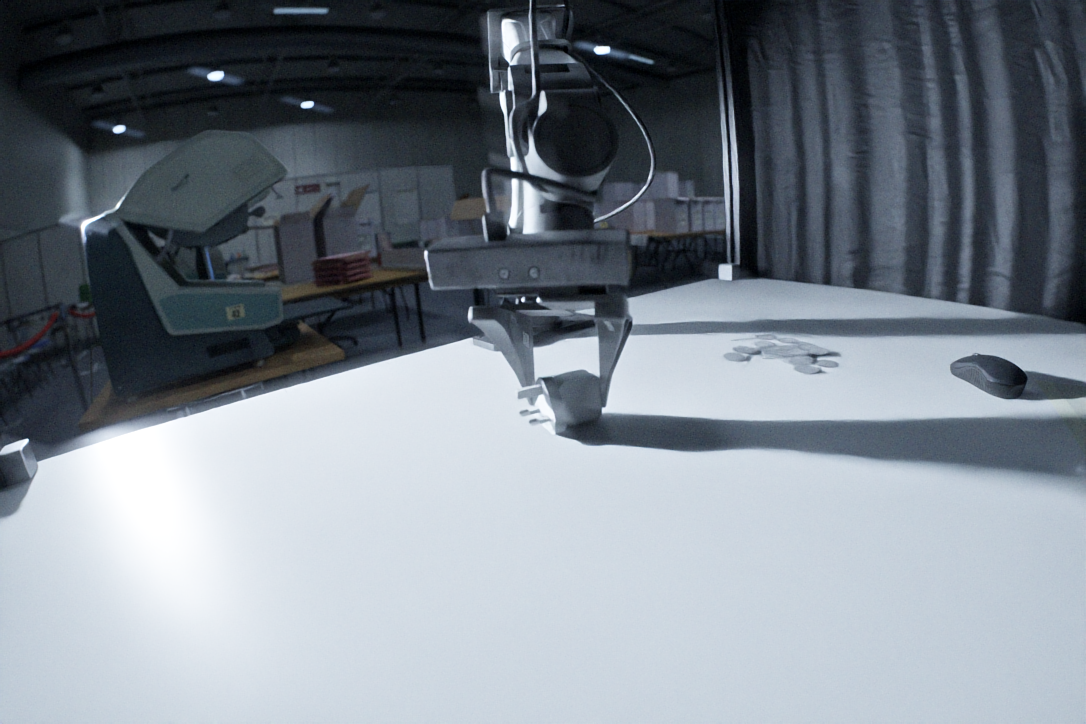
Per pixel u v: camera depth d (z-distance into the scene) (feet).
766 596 0.664
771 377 1.588
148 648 0.498
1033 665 0.366
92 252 2.567
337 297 7.945
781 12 2.889
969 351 1.644
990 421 1.062
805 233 3.342
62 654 0.402
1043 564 0.531
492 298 20.466
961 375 1.368
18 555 0.583
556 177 0.977
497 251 0.917
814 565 0.711
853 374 1.541
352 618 0.658
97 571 0.636
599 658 0.589
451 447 1.256
